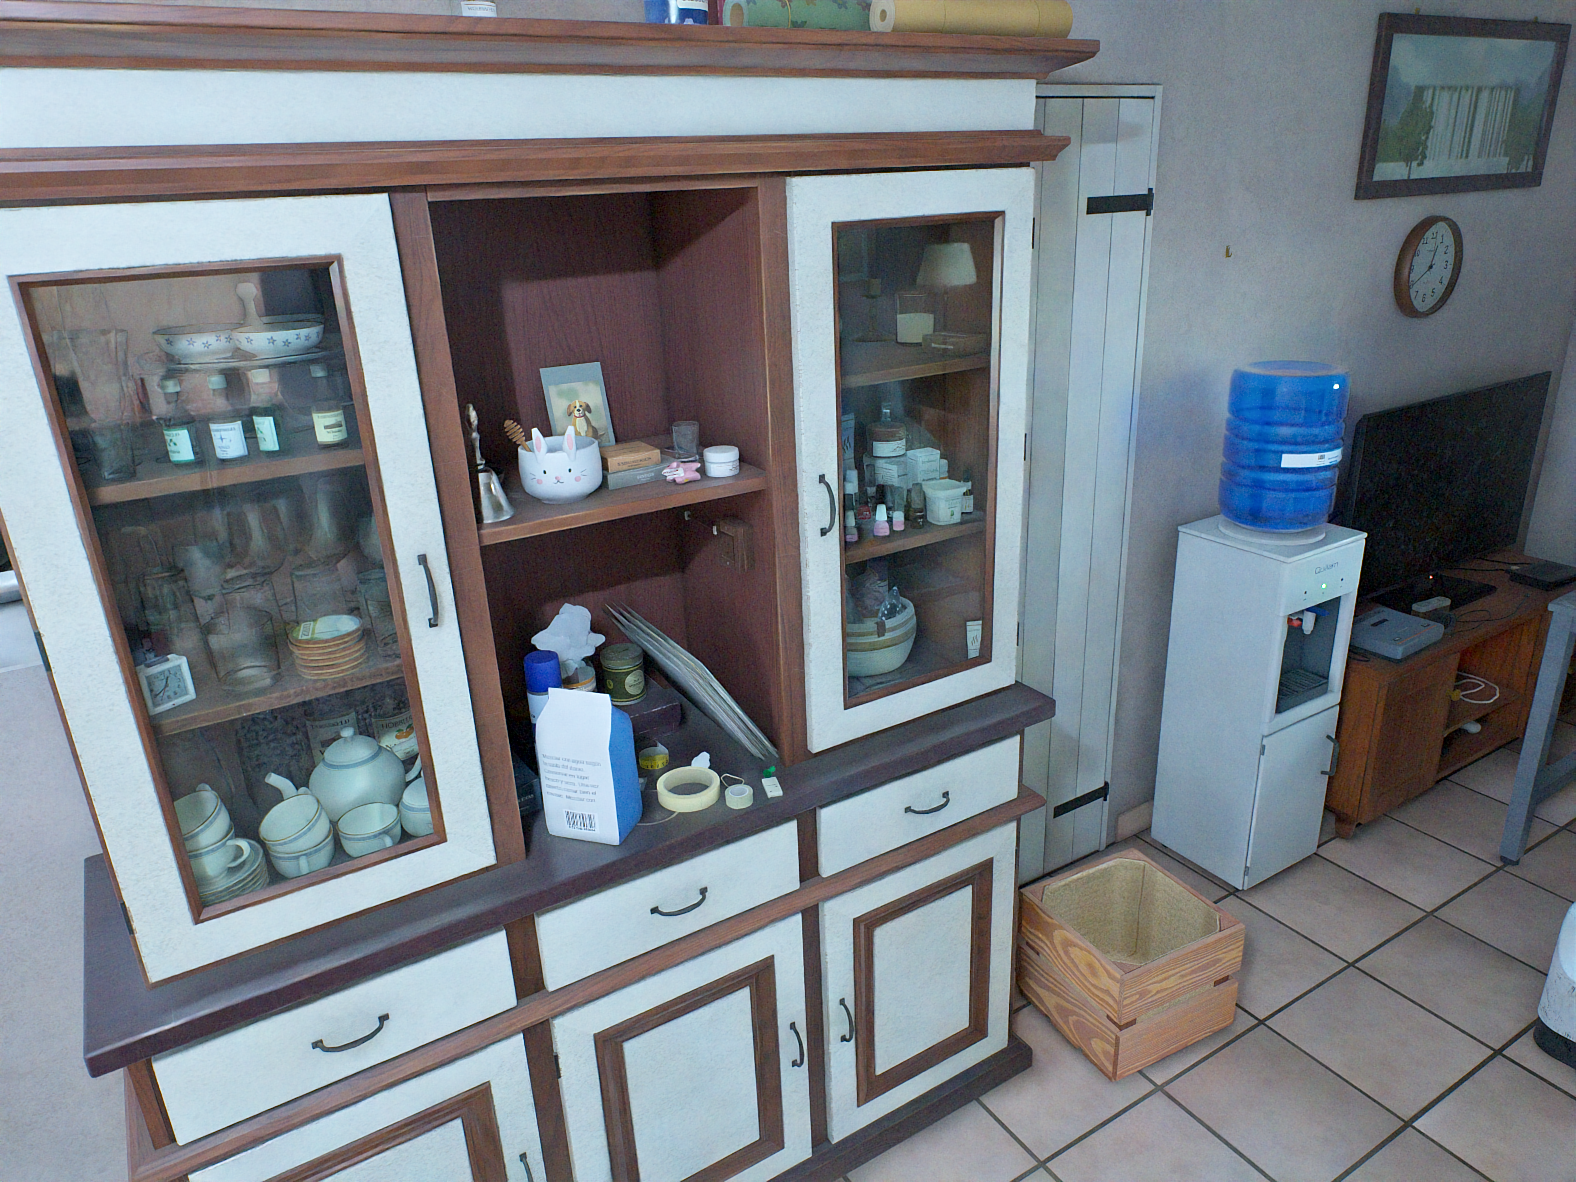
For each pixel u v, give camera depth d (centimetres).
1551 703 274.4
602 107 134.0
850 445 212.8
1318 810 291.5
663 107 138.0
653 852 161.3
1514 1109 218.4
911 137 157.6
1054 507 256.3
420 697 141.3
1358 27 266.6
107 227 109.7
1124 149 235.9
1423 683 293.9
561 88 130.8
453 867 151.2
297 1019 141.9
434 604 135.5
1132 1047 225.7
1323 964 259.8
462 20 116.9
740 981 183.5
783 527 167.0
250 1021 139.6
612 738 155.9
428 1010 152.0
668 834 164.1
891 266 205.1
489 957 154.9
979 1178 208.3
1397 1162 208.0
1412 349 319.5
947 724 193.4
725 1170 194.1
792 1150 202.1
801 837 183.4
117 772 124.7
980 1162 211.7
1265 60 252.7
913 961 205.5
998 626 195.7
